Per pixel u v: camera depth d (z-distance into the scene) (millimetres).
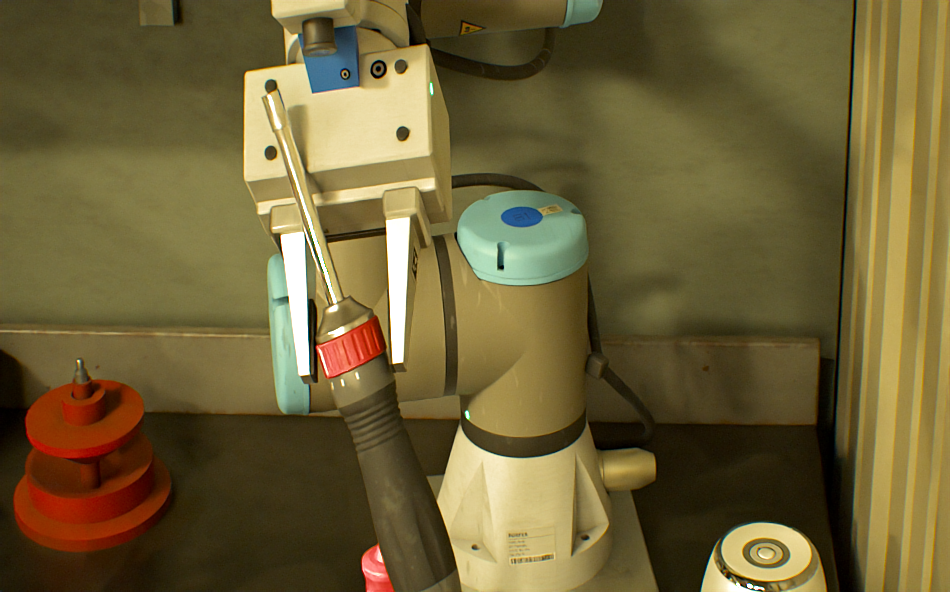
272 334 1310
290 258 931
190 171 1568
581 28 1501
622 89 1515
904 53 1234
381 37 958
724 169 1531
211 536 1441
